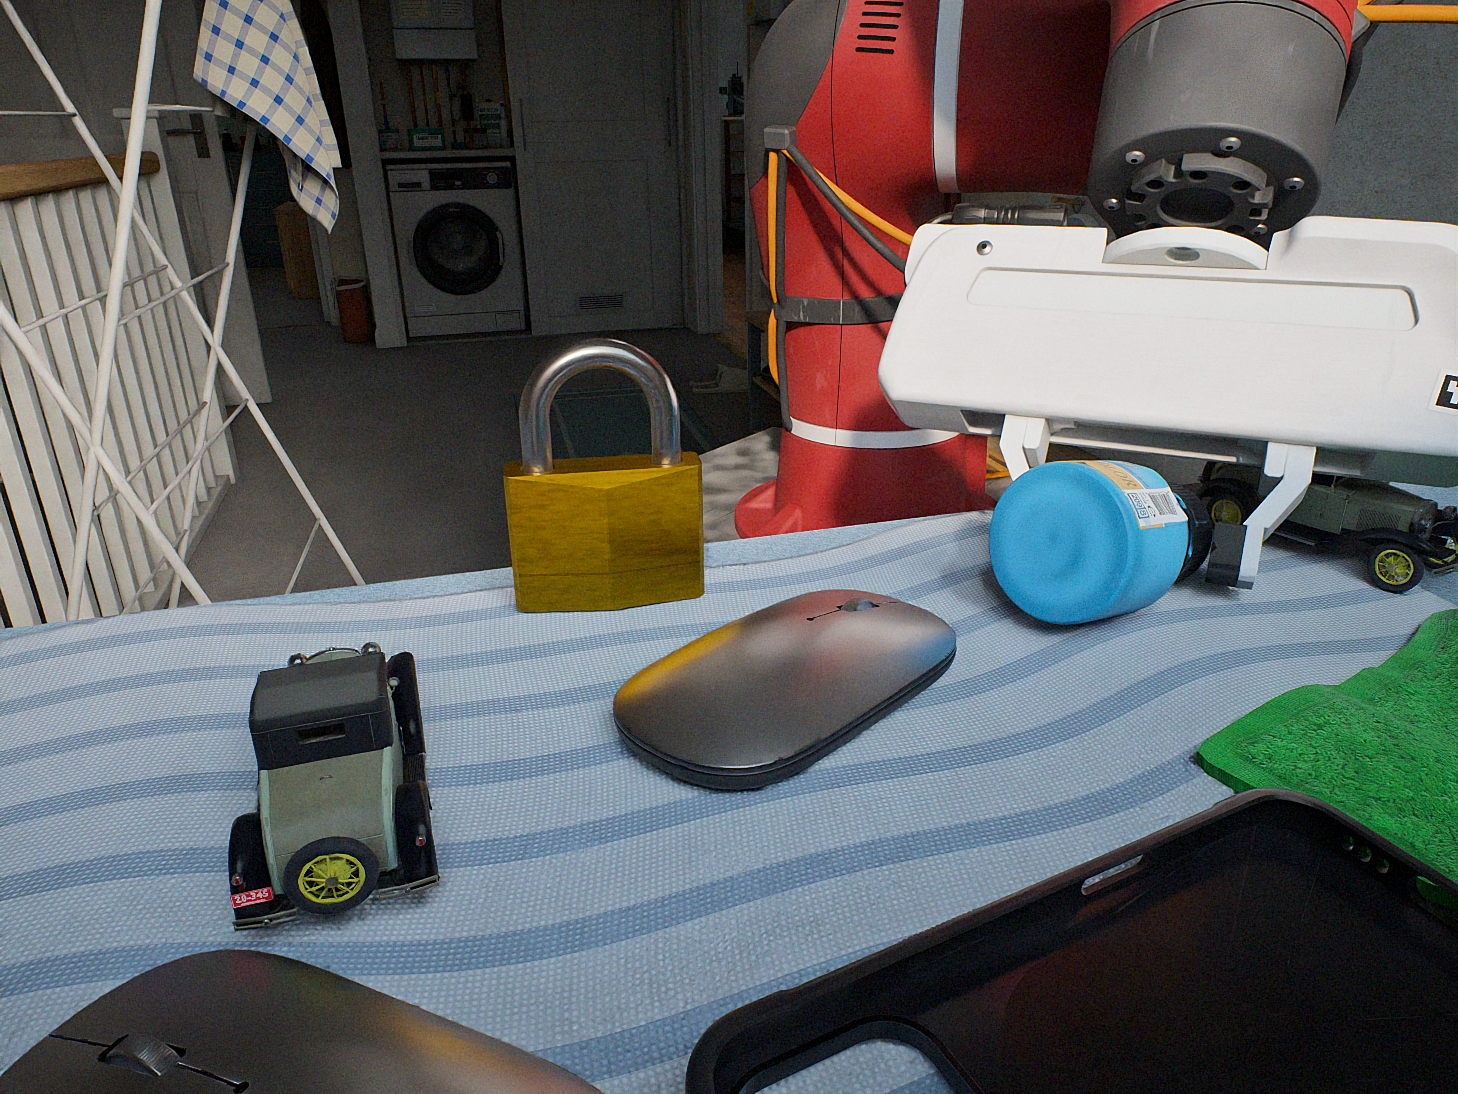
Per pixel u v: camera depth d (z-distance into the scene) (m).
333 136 1.450
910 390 0.378
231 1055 0.155
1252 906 0.205
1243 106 0.338
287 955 0.204
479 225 5.126
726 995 0.193
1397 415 0.315
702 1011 0.189
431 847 0.209
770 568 0.373
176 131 3.610
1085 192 0.570
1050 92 0.518
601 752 0.267
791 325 0.693
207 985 0.175
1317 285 0.337
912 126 0.548
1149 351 0.349
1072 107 0.519
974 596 0.350
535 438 0.322
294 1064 0.153
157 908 0.216
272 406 4.064
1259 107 0.337
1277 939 0.197
